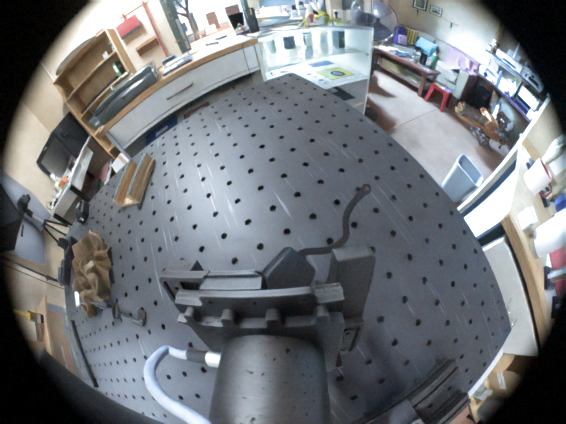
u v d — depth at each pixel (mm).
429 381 142
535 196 170
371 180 342
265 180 374
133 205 413
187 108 929
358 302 98
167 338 258
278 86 545
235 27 658
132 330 264
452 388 126
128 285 313
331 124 423
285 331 72
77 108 817
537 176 139
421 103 1621
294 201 345
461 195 954
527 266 133
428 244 272
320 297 74
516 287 170
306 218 328
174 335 260
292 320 73
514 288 178
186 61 495
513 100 624
